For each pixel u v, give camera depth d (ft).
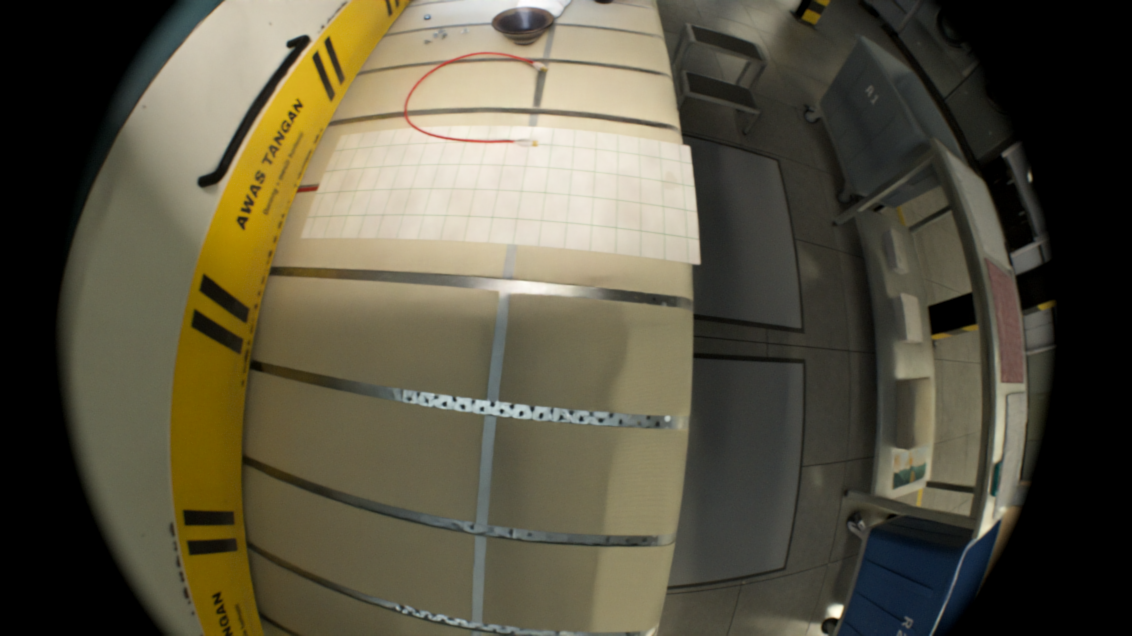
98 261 0.340
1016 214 4.111
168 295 0.649
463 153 1.507
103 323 0.380
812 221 5.001
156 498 0.510
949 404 4.259
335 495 1.176
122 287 0.450
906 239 4.239
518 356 1.310
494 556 1.140
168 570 0.443
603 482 1.212
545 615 1.083
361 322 1.329
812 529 3.885
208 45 0.484
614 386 1.290
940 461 3.991
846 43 7.001
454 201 1.447
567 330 1.333
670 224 1.436
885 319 3.884
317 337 1.312
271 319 1.325
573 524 1.175
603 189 1.468
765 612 3.585
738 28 6.377
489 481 1.205
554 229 1.421
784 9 7.102
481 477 1.207
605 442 1.245
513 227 1.421
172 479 0.692
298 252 1.399
